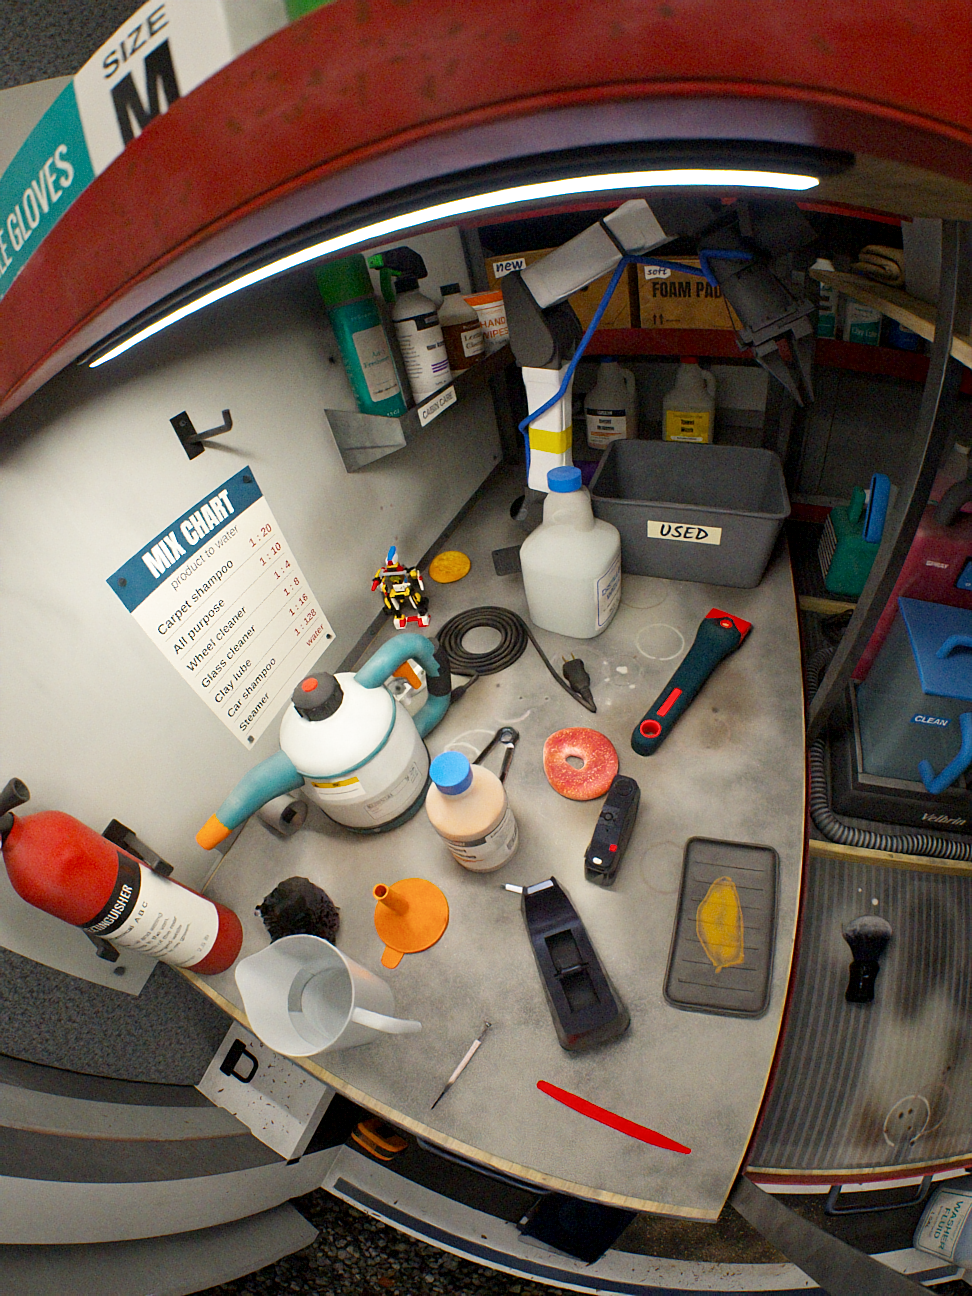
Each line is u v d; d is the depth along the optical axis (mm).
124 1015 381
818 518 1009
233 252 109
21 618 295
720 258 359
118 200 73
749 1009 319
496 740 579
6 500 266
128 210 75
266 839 542
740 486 765
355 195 87
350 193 84
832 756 589
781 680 562
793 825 432
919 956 386
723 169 82
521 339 537
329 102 51
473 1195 444
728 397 1136
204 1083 473
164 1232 188
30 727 310
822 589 856
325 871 501
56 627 326
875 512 518
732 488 774
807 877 509
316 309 518
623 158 88
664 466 804
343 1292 484
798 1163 267
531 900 400
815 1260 69
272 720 590
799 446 803
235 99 51
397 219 123
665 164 87
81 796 358
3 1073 202
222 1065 491
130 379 339
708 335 748
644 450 800
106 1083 330
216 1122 394
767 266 352
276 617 573
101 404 321
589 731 545
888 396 909
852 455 1068
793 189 194
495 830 411
